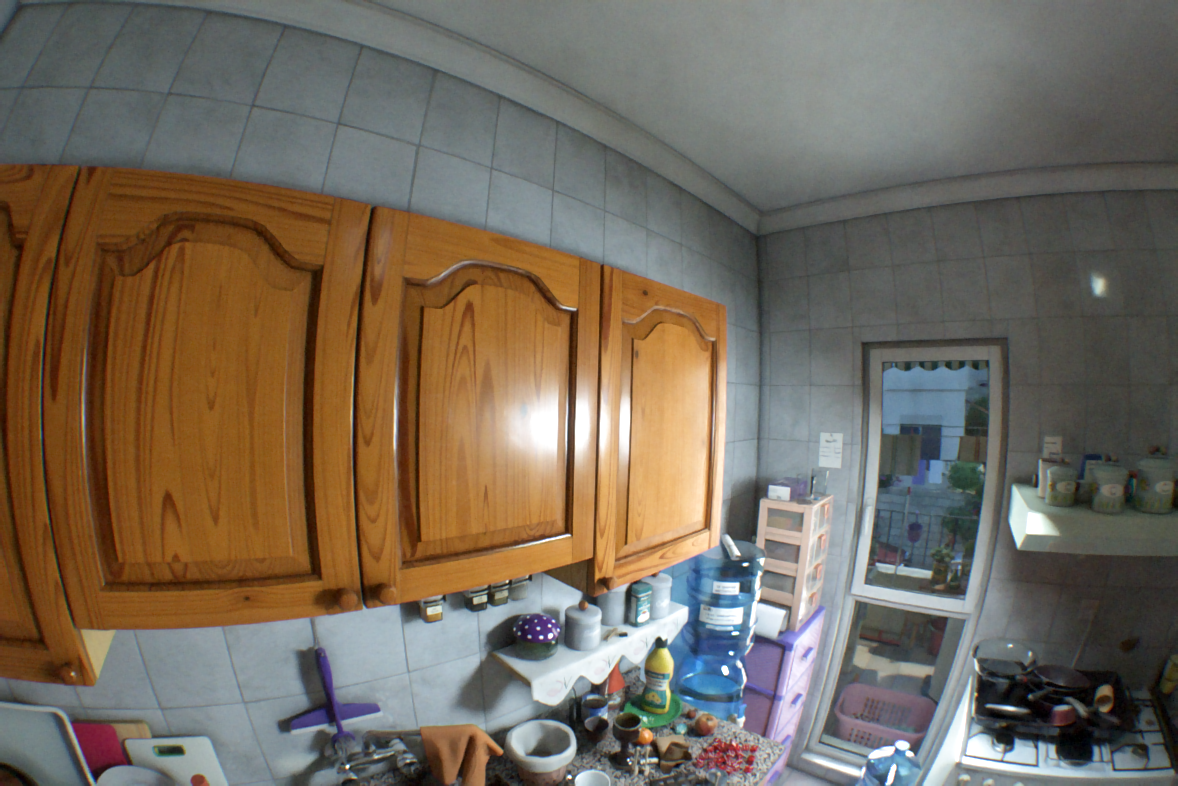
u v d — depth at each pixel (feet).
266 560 1.529
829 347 5.733
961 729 2.730
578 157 4.026
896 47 2.378
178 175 1.206
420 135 2.928
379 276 1.902
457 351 2.198
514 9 2.580
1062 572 2.995
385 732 2.386
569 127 3.943
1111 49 1.057
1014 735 2.195
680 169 5.002
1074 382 3.142
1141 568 2.086
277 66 2.090
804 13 2.329
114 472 1.072
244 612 1.410
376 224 1.876
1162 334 2.114
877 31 2.279
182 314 1.295
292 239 1.608
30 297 0.765
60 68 0.894
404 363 2.033
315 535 1.689
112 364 1.079
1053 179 3.065
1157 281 2.113
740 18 2.535
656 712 3.876
